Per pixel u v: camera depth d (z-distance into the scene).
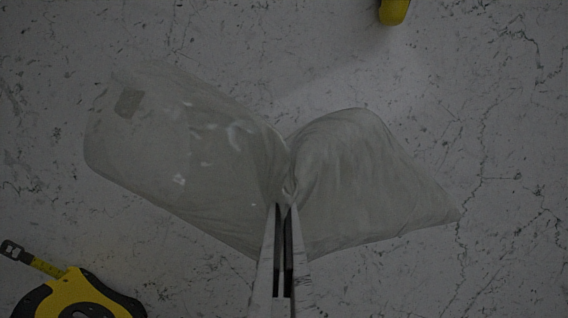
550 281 0.381
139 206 0.369
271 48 0.349
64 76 0.352
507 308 0.385
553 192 0.369
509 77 0.353
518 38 0.349
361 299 0.383
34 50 0.349
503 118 0.359
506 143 0.362
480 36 0.348
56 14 0.344
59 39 0.347
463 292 0.382
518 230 0.374
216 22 0.346
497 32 0.348
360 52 0.350
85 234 0.373
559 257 0.378
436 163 0.364
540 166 0.365
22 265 0.377
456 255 0.377
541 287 0.382
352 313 0.385
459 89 0.355
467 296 0.383
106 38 0.347
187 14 0.345
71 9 0.344
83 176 0.365
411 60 0.351
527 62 0.352
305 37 0.348
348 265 0.378
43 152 0.362
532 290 0.382
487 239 0.375
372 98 0.356
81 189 0.367
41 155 0.362
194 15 0.345
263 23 0.346
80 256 0.376
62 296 0.326
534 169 0.365
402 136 0.361
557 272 0.380
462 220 0.372
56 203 0.368
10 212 0.370
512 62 0.352
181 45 0.349
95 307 0.336
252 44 0.349
